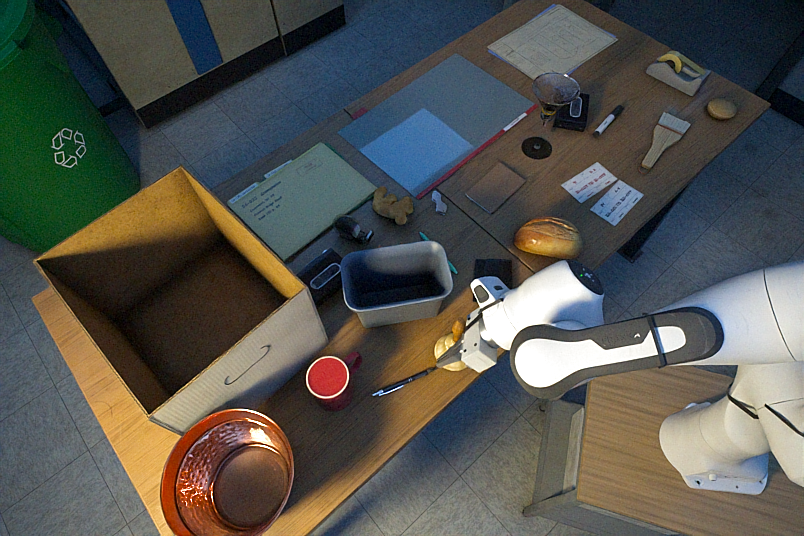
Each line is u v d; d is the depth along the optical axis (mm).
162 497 754
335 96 2521
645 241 1906
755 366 812
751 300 539
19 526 1575
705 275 1971
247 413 822
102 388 991
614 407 1130
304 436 937
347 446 927
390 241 1150
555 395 645
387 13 2853
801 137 2321
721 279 1961
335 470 906
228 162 2316
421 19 2819
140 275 1038
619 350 589
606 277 1975
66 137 1743
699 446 978
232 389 838
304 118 2448
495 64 1447
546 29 1519
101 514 1588
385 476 1627
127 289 1036
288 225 1165
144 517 1581
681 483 1049
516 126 1323
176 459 796
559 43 1485
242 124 2436
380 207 1156
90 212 1973
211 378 763
